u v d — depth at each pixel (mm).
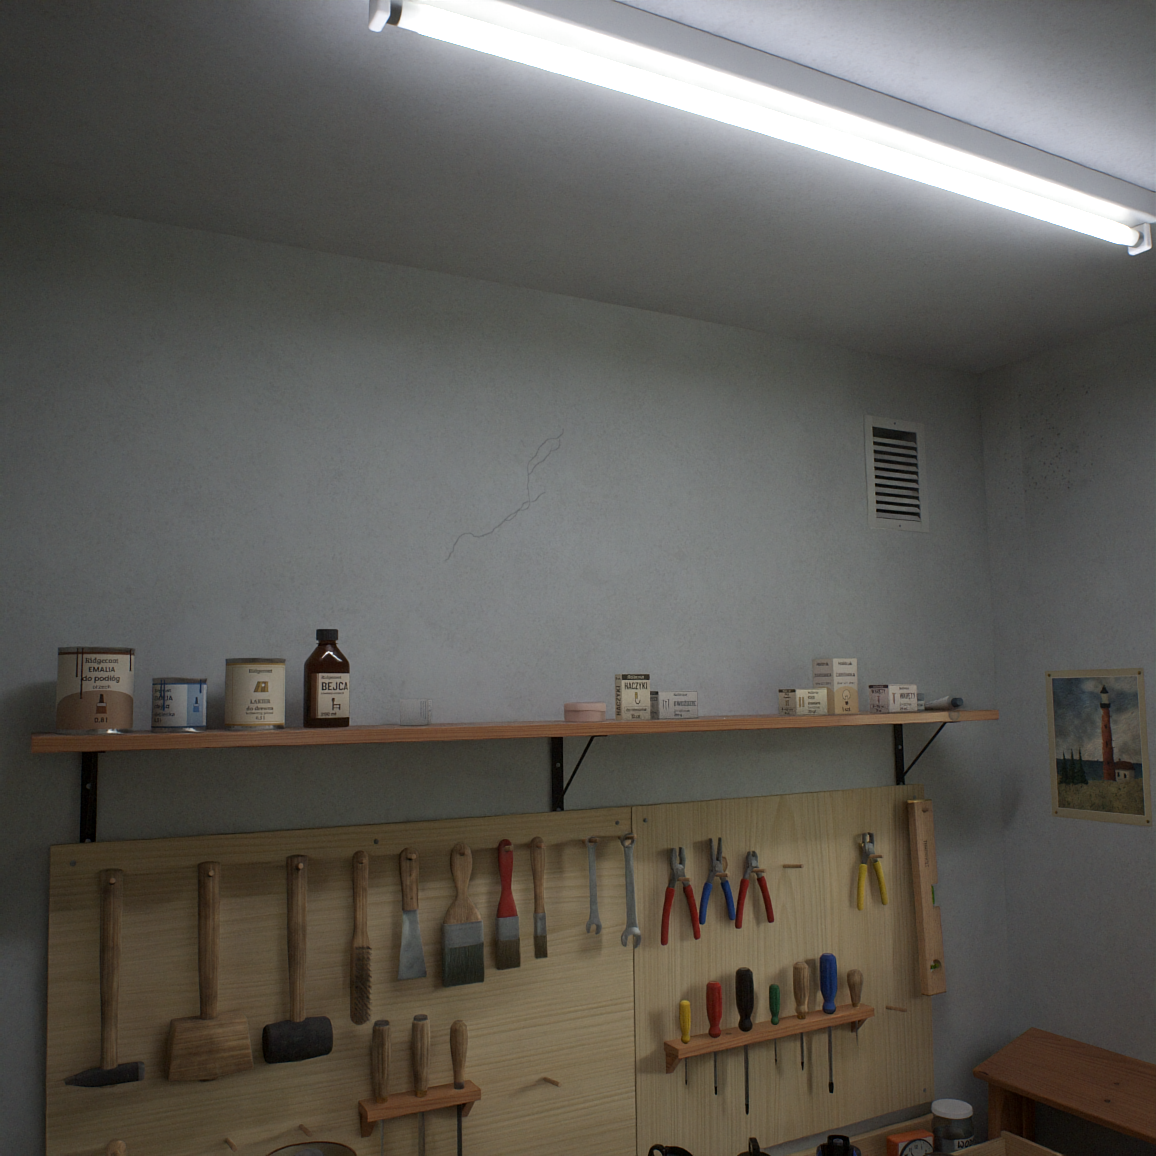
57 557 1546
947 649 2391
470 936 1717
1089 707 2231
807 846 2117
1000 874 2402
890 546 2338
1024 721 2379
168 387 1645
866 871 2155
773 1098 2019
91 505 1575
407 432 1827
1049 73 1279
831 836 2149
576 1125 1820
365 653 1753
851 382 2332
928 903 2190
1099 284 1969
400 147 1447
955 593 2421
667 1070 1909
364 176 1528
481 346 1911
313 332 1765
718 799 2034
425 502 1830
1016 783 2391
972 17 1170
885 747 2273
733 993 2000
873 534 2318
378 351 1817
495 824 1806
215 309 1692
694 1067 1943
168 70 1250
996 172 1442
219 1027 1501
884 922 2193
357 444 1783
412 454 1828
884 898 2173
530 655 1896
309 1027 1567
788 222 1700
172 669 1607
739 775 2085
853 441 2317
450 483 1856
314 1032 1565
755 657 2132
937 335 2257
